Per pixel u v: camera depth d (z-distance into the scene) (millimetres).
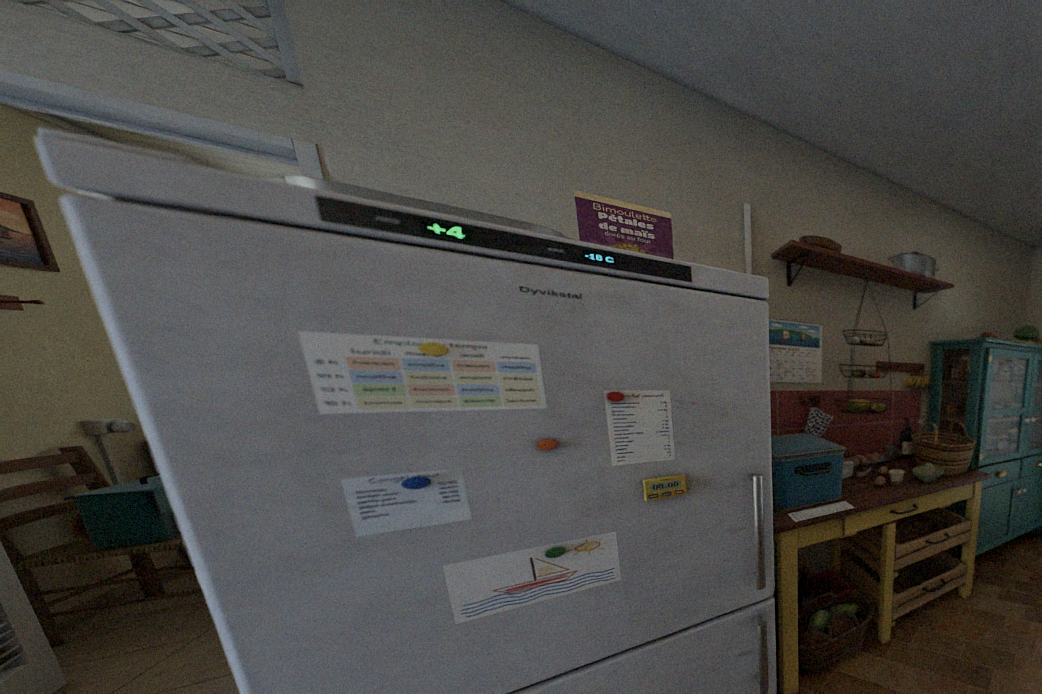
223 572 467
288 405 474
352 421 508
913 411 2062
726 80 1136
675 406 755
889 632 1499
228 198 427
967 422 1866
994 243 2252
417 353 533
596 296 646
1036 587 1932
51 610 1363
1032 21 904
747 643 958
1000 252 2303
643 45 1022
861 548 1642
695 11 916
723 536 867
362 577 538
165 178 403
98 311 1564
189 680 1197
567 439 656
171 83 689
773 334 1483
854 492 1374
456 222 534
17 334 1348
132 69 666
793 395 1587
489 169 948
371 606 548
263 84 744
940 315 2070
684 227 1236
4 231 1334
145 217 399
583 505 688
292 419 478
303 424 484
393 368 522
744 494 881
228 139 749
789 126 1341
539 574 665
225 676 1217
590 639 734
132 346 407
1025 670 1385
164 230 407
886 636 1491
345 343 493
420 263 520
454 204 923
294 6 749
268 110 752
